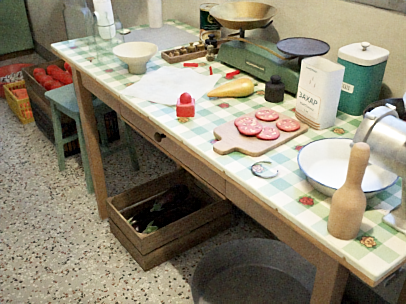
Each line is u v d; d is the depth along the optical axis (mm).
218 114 1145
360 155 671
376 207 827
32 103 2625
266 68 1261
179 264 1773
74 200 2123
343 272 829
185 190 1928
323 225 787
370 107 1050
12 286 1690
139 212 1980
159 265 1770
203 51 1476
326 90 1005
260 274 1717
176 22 1826
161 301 1623
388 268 706
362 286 1534
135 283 1695
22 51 3756
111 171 2322
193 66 1417
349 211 716
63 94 2071
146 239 1654
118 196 1862
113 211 1796
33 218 2017
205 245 1859
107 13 1602
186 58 1458
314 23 1310
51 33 3323
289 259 1689
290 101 1202
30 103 2666
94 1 1579
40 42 3634
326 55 1315
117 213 1761
